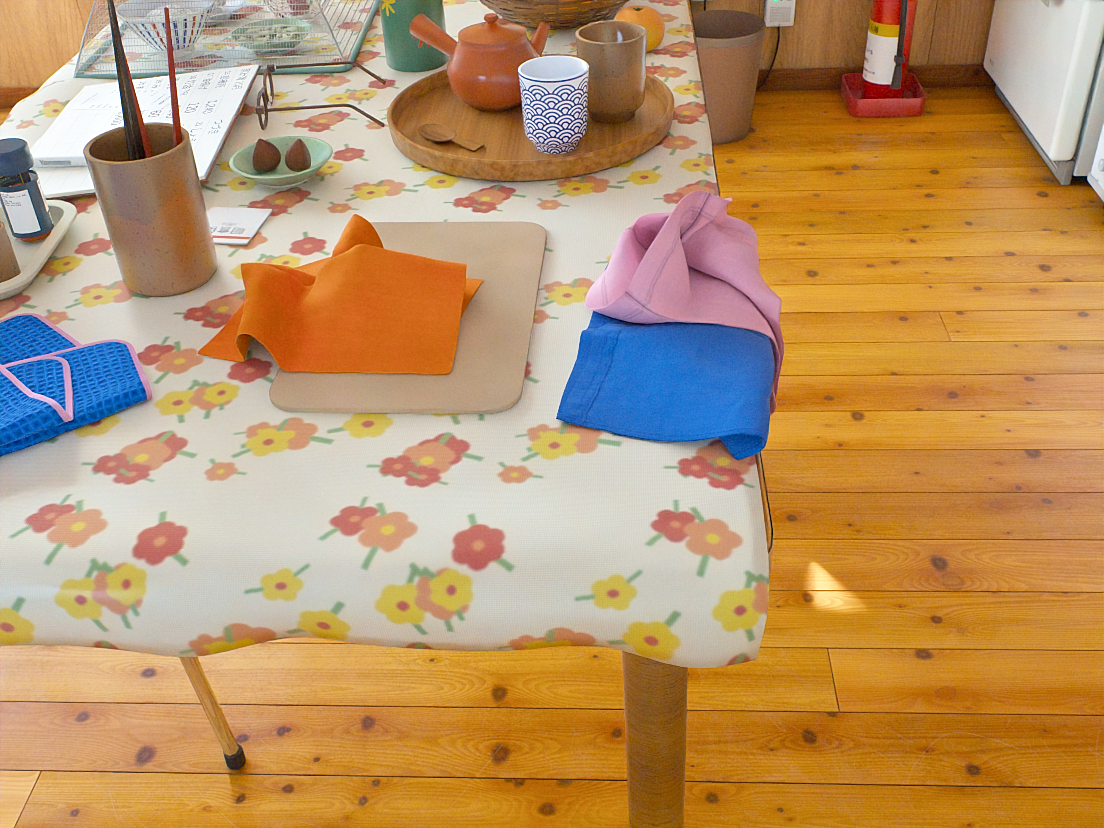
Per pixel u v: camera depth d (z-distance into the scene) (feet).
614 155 3.634
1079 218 8.131
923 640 5.057
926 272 7.617
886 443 6.181
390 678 5.013
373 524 2.307
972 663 4.942
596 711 4.821
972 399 6.466
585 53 3.761
